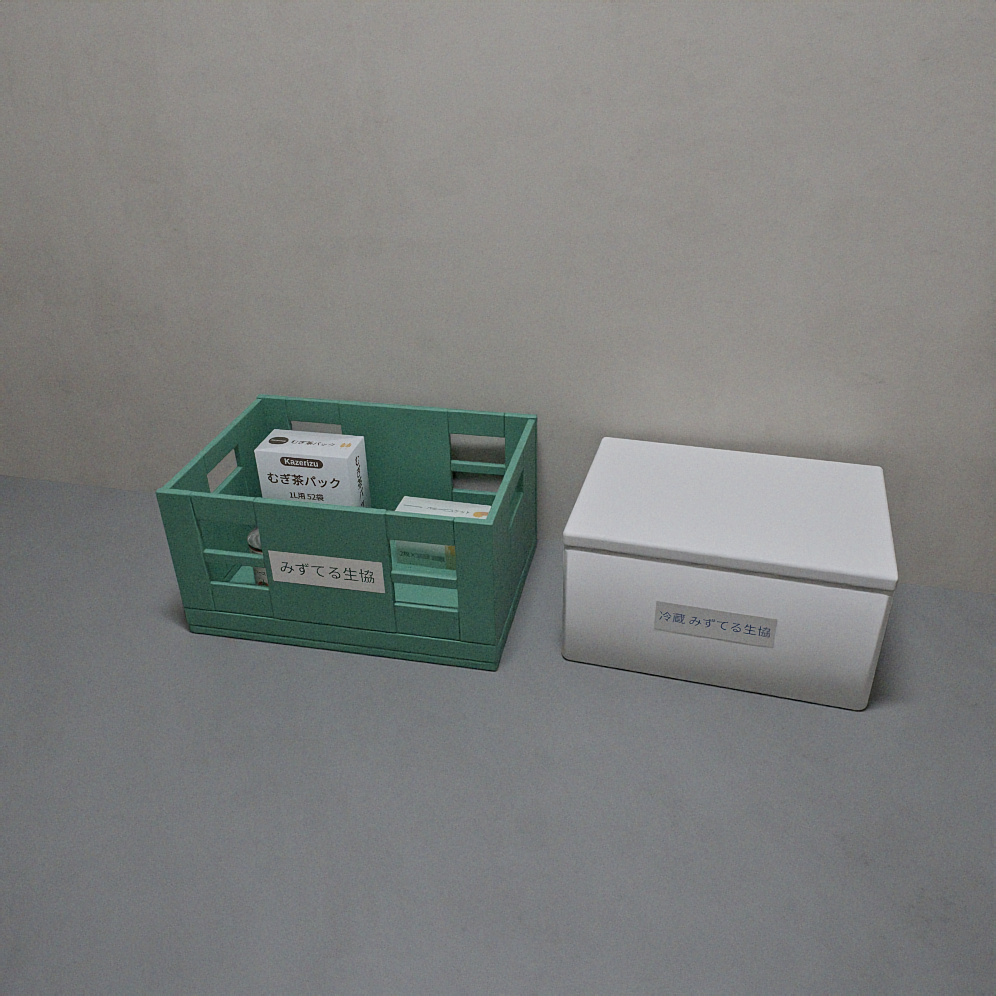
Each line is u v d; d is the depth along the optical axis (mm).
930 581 1392
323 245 1360
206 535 1333
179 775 1102
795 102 1115
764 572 1106
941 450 1286
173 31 1257
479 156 1239
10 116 1381
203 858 1000
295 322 1437
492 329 1361
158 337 1515
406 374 1435
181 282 1452
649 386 1345
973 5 1026
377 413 1439
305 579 1235
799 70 1097
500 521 1182
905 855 985
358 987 871
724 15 1088
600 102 1168
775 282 1226
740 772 1087
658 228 1228
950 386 1239
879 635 1105
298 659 1279
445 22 1166
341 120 1261
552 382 1380
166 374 1549
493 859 990
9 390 1652
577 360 1352
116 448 1659
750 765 1096
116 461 1674
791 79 1104
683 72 1128
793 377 1285
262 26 1225
